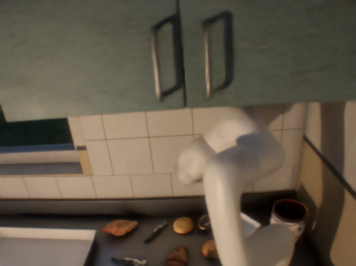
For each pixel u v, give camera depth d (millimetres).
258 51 446
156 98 487
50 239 928
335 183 674
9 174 1003
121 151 930
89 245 897
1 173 1014
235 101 485
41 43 448
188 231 925
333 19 417
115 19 430
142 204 1008
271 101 482
